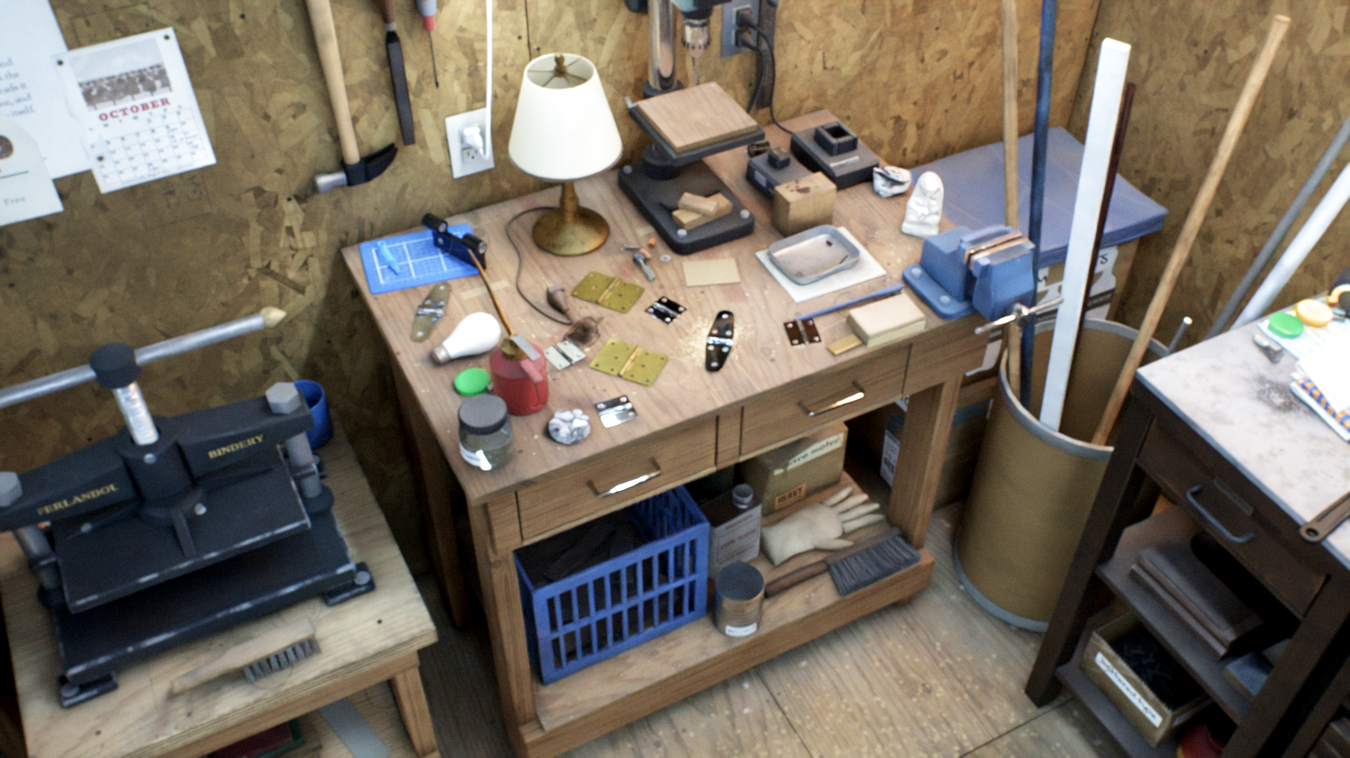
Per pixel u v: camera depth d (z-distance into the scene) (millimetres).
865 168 2165
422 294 1961
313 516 1938
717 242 2052
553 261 2024
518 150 1909
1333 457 1742
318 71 1833
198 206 1879
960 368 2090
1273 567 1759
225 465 1866
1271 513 1715
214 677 1808
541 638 2160
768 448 1972
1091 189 1784
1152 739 2246
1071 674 2363
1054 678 2401
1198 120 2414
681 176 2150
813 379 1861
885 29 2311
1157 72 2468
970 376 2579
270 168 1895
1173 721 2201
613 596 2356
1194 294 2573
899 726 2436
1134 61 2512
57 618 1800
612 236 2073
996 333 2516
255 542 1772
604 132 1899
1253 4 2217
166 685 1798
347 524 2012
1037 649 2566
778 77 2262
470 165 2059
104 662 1756
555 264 2019
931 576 2694
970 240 1878
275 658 1819
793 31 2210
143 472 1715
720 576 2327
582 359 1861
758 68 2207
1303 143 2218
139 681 1802
